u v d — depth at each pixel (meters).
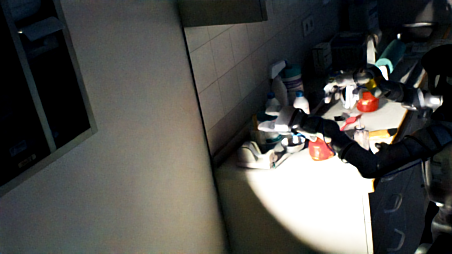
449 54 1.511
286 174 1.921
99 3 1.507
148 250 1.736
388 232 2.076
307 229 1.974
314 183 1.875
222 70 2.093
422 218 2.715
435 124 1.563
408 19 3.310
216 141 2.070
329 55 2.794
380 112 2.248
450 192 1.616
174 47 1.825
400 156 1.511
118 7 1.576
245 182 2.016
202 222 2.016
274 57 2.503
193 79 1.927
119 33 1.583
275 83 2.324
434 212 3.082
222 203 2.114
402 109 2.234
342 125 2.202
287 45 2.629
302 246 2.018
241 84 2.231
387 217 2.054
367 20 3.190
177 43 1.840
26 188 1.310
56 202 1.394
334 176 1.846
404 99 1.820
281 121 1.653
